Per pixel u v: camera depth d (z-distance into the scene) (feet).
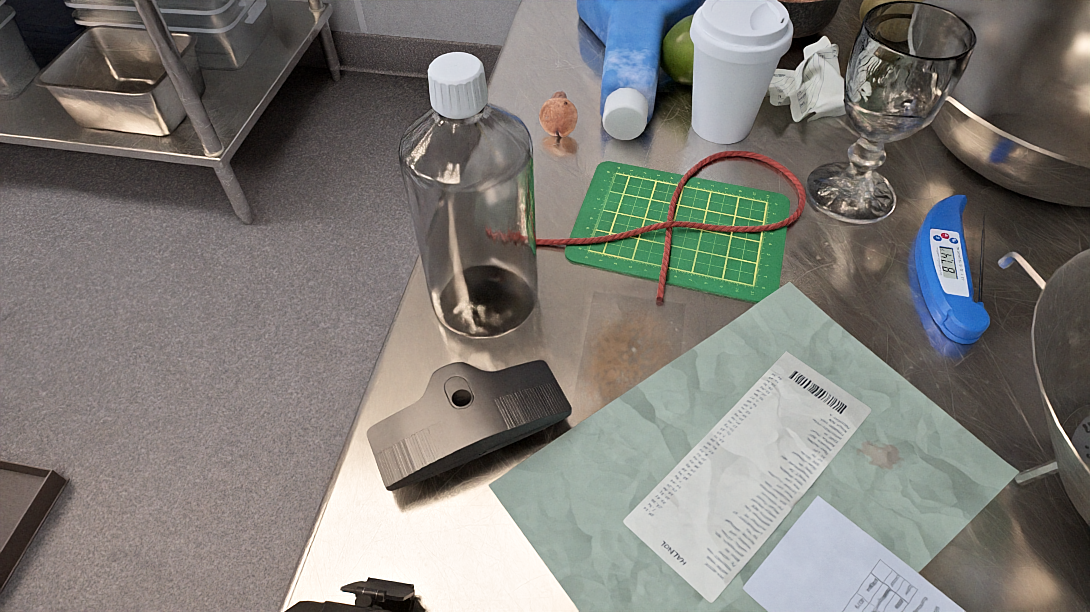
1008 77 2.400
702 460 1.620
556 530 1.530
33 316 5.733
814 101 2.412
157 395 5.254
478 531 1.533
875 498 1.559
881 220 2.080
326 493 1.597
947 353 1.791
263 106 6.128
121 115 5.660
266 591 4.374
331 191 6.570
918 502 1.551
